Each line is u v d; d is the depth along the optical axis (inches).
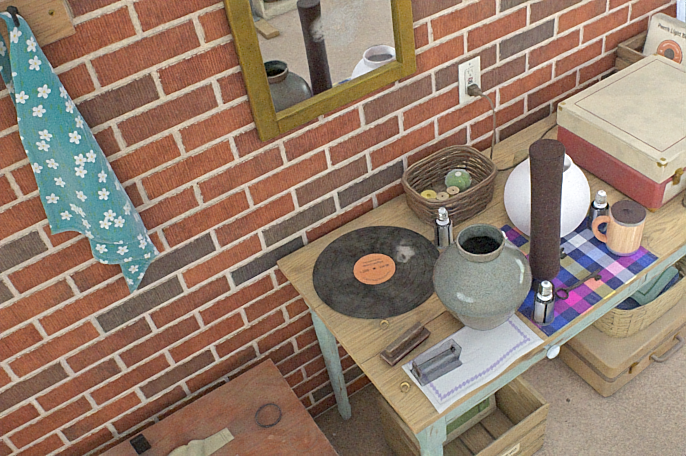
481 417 80.71
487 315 50.77
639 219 56.79
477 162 68.62
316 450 60.11
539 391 83.20
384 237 65.63
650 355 81.21
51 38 43.05
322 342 73.00
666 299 77.32
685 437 75.35
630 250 58.80
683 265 83.95
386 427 77.39
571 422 79.32
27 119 42.79
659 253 59.26
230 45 51.37
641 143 61.02
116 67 47.34
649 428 77.01
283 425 62.53
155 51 48.33
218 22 49.83
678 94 66.03
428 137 68.89
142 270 56.05
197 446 61.09
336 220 67.94
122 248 50.57
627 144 61.56
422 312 58.28
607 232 59.52
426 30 61.21
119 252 50.65
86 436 64.84
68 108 43.55
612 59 79.30
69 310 56.04
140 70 48.47
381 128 64.69
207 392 71.09
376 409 84.76
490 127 73.43
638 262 58.79
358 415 84.47
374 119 63.54
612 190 66.32
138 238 50.26
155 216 55.91
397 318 58.18
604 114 65.14
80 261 54.15
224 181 57.88
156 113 51.03
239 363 71.44
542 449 77.32
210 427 63.40
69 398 61.06
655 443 75.48
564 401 81.59
